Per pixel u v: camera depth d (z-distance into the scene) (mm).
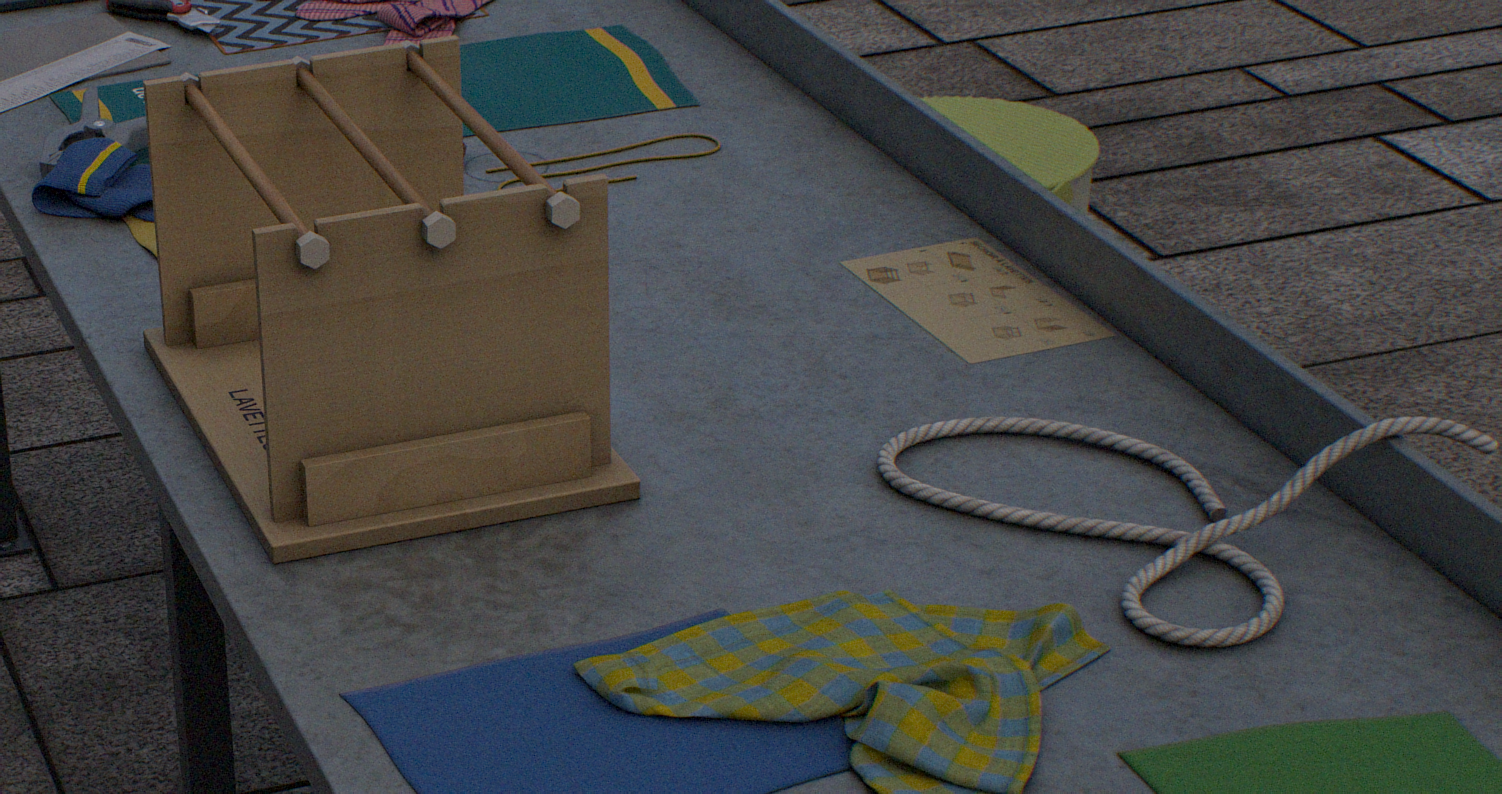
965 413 2187
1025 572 1977
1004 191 2441
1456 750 1757
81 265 2541
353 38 3009
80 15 3132
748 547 2032
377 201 2338
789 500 2087
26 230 2619
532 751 1824
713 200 2575
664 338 2335
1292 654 1866
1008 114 3865
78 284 2505
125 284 2499
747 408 2218
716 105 2776
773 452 2153
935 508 2063
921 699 1789
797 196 2570
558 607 1978
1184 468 2066
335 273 2008
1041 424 2141
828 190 2577
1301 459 2081
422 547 2063
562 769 1805
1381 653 1860
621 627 1950
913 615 1933
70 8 3154
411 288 2026
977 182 2485
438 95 2232
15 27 3111
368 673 1920
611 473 2108
